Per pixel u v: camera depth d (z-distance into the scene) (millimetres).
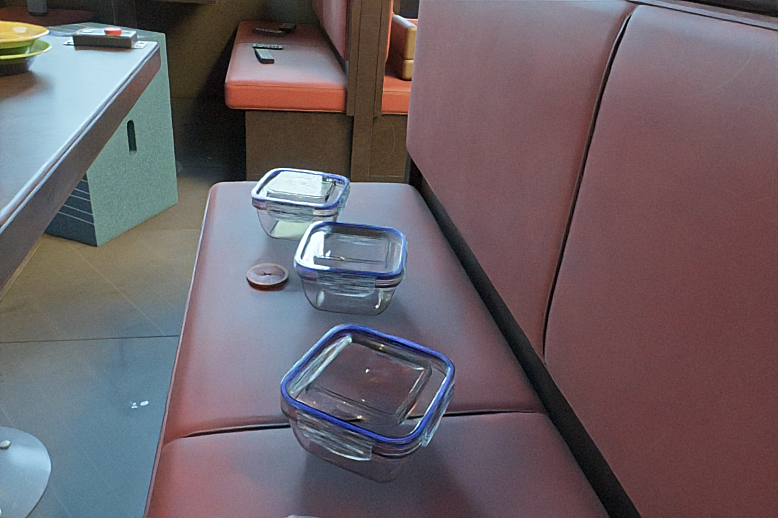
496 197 750
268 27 3159
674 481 424
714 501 386
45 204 499
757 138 353
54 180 521
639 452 465
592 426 542
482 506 573
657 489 445
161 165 2064
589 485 624
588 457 650
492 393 722
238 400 675
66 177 553
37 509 1040
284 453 612
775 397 340
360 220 1124
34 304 1572
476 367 762
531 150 648
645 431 456
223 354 745
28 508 1035
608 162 505
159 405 1285
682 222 414
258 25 3191
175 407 671
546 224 616
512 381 749
